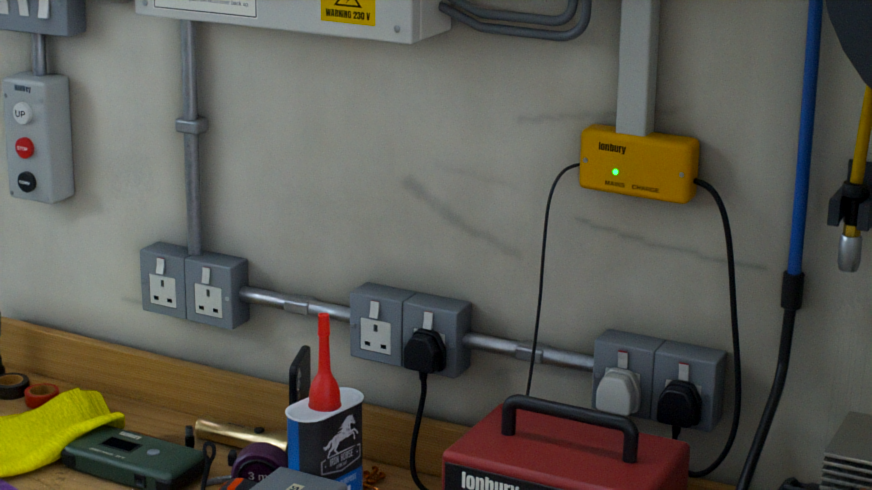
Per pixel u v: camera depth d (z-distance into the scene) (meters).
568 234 1.840
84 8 2.067
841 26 1.433
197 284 2.062
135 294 2.173
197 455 1.958
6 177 2.224
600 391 1.801
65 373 2.234
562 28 1.769
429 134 1.887
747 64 1.682
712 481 1.827
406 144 1.905
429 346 1.891
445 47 1.843
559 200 1.833
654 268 1.802
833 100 1.649
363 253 1.979
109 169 2.130
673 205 1.769
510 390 1.938
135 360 2.164
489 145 1.854
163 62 2.037
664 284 1.802
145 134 2.084
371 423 2.008
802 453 1.782
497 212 1.875
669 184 1.725
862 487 1.522
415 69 1.870
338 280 2.008
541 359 1.874
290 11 1.808
